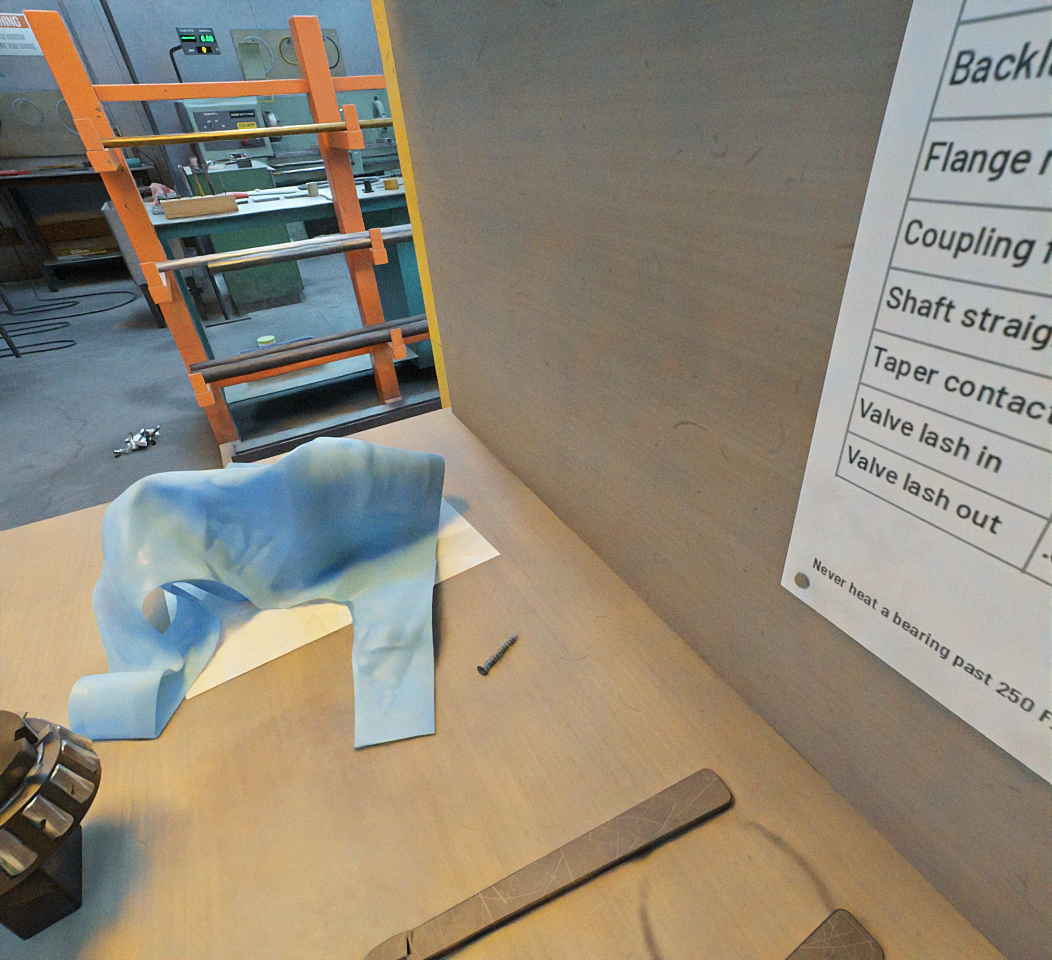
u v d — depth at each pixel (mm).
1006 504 189
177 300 2191
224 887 296
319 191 2690
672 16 246
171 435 2785
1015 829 229
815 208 217
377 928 276
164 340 3984
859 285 208
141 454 2646
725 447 303
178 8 5371
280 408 2956
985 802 236
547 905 279
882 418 216
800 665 305
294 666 408
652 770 330
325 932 276
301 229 5882
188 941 278
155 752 360
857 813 304
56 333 4254
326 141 2177
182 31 5062
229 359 2258
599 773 330
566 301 395
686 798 309
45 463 2632
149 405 3094
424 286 728
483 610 441
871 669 264
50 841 261
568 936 268
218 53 5219
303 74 2107
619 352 360
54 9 5065
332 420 2574
